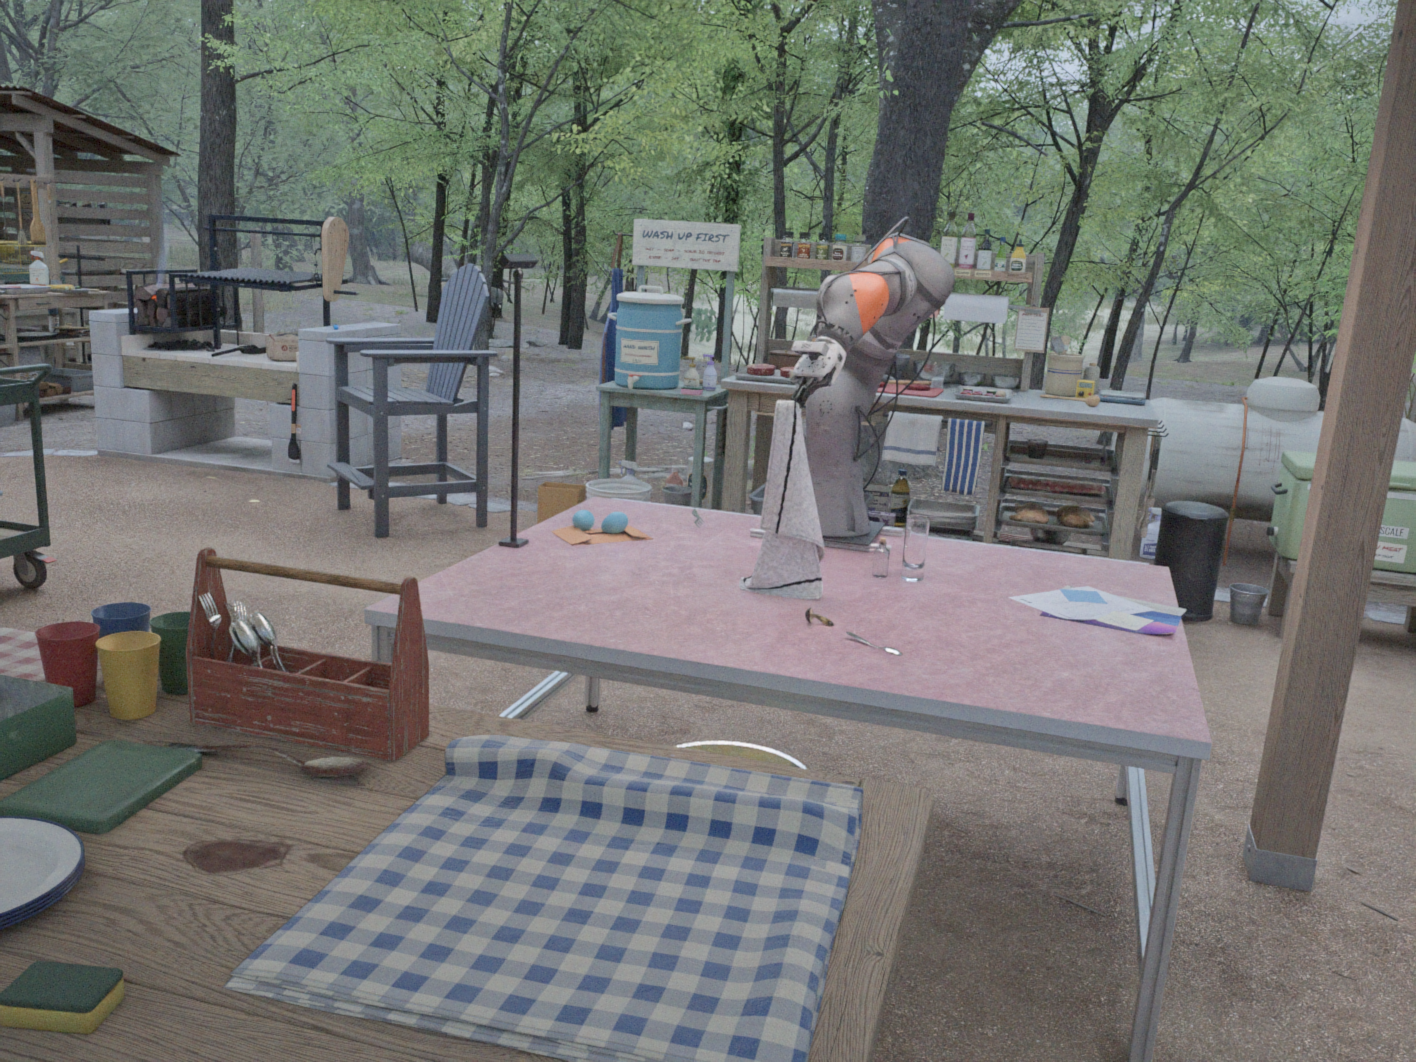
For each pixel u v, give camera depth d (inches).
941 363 223.95
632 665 96.64
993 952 107.34
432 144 597.20
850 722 156.79
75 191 434.22
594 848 61.25
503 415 388.58
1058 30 367.16
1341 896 120.36
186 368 282.08
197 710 73.61
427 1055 46.00
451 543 231.96
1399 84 103.83
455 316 245.51
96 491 256.84
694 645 98.57
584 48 496.54
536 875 58.46
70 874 54.06
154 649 73.84
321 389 271.88
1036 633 106.76
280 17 576.04
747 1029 47.62
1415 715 170.85
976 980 103.09
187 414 298.89
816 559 112.84
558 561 120.83
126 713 73.80
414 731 72.23
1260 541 272.57
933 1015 98.07
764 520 112.97
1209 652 193.20
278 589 197.90
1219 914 115.74
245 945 52.13
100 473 273.53
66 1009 45.68
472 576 114.07
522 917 54.86
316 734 71.50
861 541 131.61
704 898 57.28
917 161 301.98
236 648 76.45
